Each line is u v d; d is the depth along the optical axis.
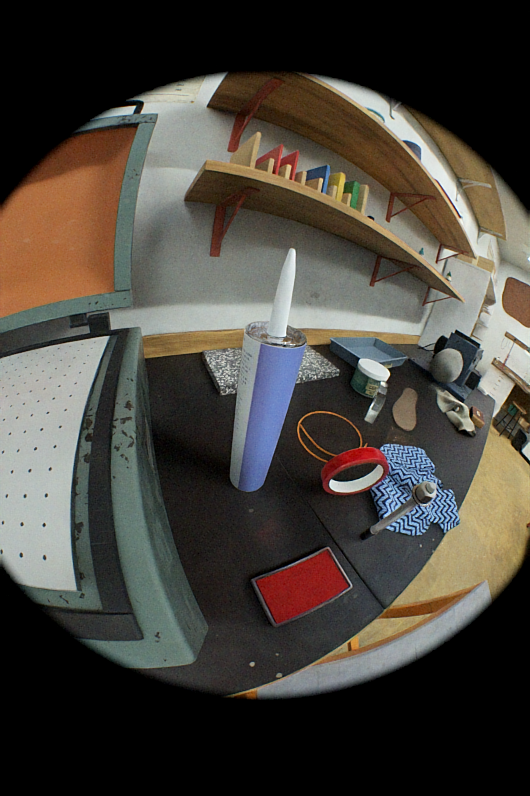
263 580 0.160
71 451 0.111
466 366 0.550
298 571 0.171
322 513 0.249
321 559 0.184
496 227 0.669
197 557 0.179
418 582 0.621
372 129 0.186
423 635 0.086
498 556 0.529
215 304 0.544
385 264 0.712
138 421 0.181
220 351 0.545
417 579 0.639
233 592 0.151
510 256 1.299
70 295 0.248
